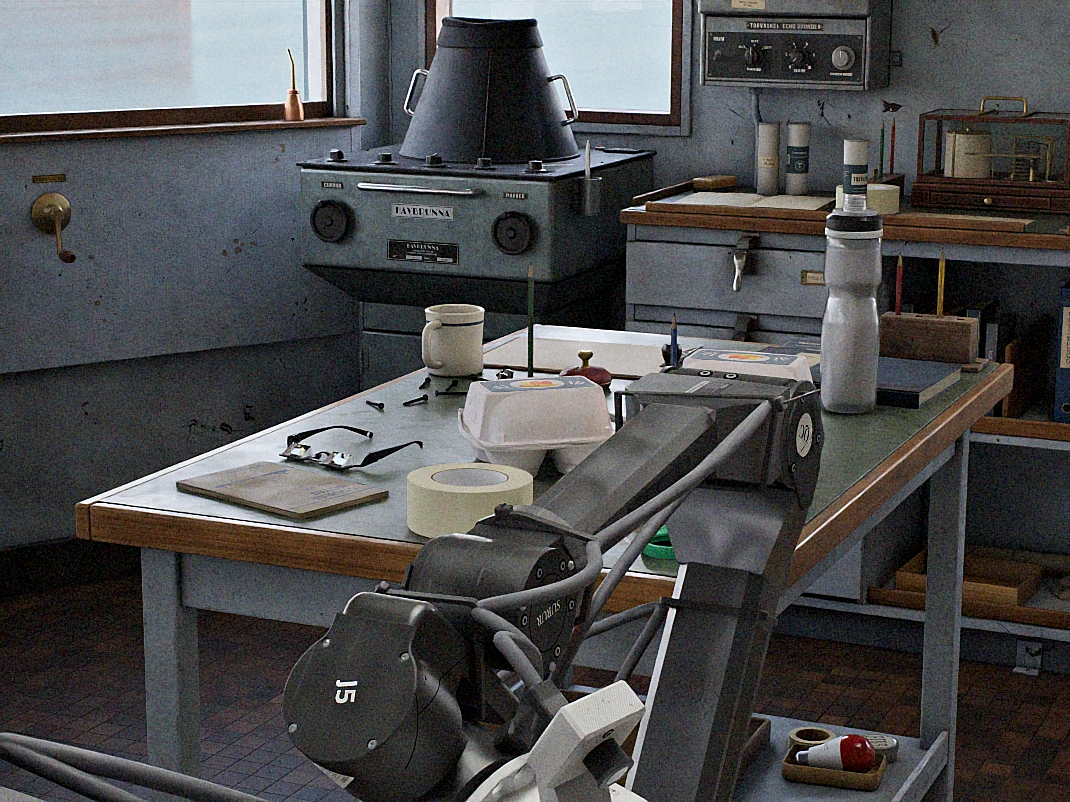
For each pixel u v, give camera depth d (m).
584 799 0.832
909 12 4.628
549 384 2.437
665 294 4.457
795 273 4.333
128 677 4.286
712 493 1.161
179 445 5.011
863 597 4.425
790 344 3.115
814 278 4.317
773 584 1.167
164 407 4.971
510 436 2.369
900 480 2.502
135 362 4.908
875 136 4.710
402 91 5.163
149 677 2.347
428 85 4.715
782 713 4.102
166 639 2.328
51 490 4.843
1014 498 4.725
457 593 0.905
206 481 2.351
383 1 5.122
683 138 4.893
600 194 4.461
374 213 4.557
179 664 2.332
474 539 0.926
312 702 0.839
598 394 2.419
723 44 4.640
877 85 4.585
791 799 2.944
